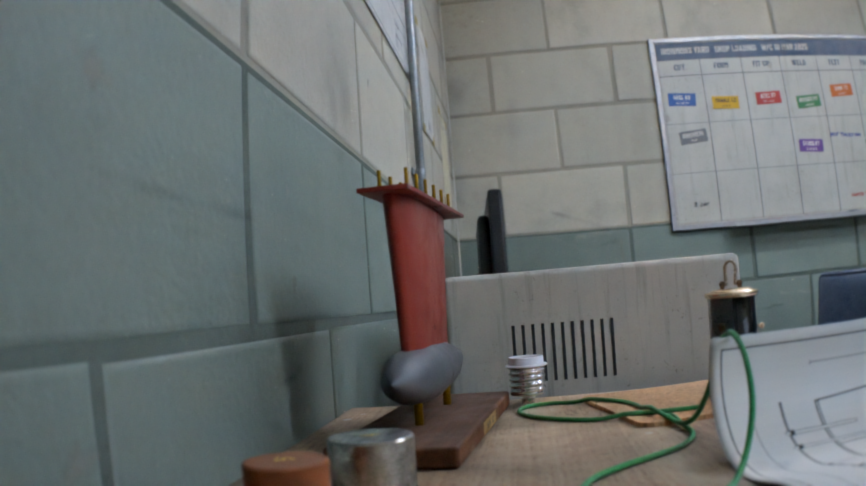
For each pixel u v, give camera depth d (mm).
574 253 2466
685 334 818
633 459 428
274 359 588
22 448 259
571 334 842
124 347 360
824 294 1746
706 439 471
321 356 728
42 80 299
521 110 2540
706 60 2443
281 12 680
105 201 353
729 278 814
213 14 512
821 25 2400
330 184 830
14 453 253
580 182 2486
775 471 357
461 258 2521
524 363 724
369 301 988
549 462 465
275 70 651
